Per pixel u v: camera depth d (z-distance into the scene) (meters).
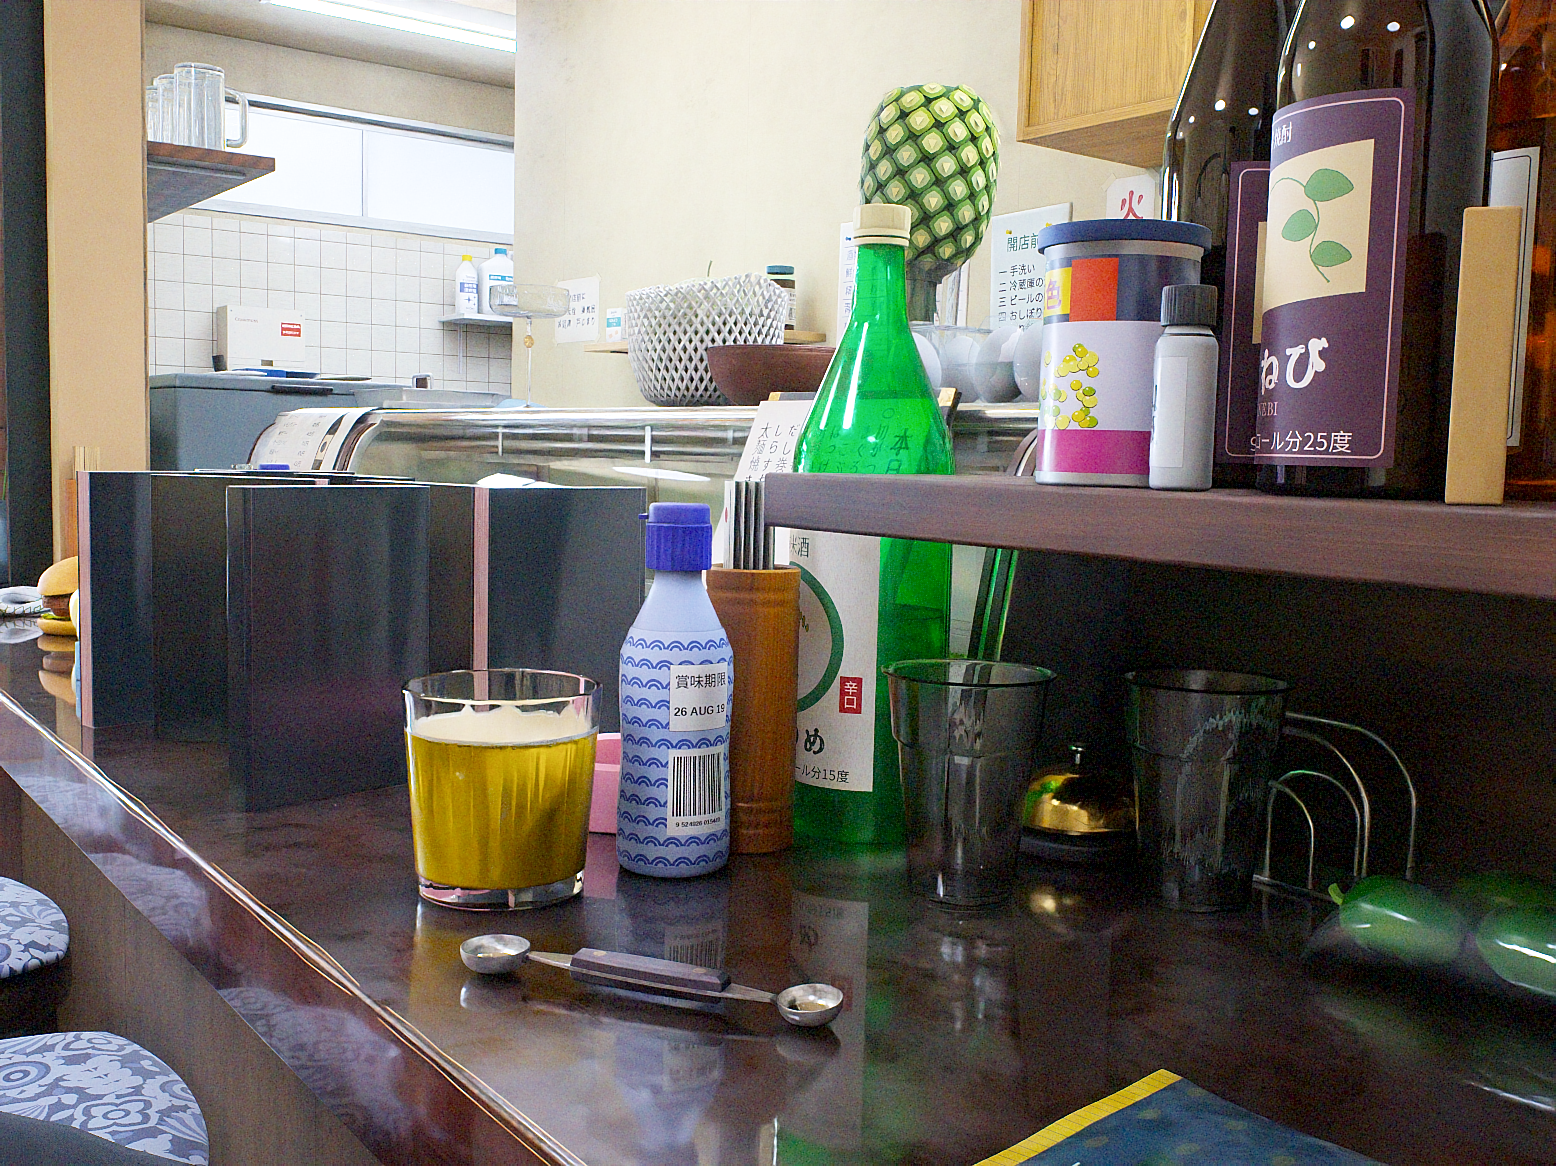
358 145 5.860
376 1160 1.219
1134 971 0.698
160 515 1.152
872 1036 0.612
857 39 3.240
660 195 3.898
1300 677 0.898
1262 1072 0.586
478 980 0.663
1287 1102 0.559
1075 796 0.880
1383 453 0.545
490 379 6.216
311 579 0.969
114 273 2.218
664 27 3.855
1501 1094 0.570
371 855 0.858
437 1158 0.582
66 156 2.164
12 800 2.455
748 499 0.882
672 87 3.834
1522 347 0.586
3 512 2.318
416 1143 0.598
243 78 5.501
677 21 3.805
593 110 4.161
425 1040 0.596
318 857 0.851
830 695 0.903
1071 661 0.996
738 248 3.624
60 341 2.181
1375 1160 0.498
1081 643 1.000
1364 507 0.525
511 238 6.287
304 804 0.973
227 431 2.379
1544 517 0.474
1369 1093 0.568
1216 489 0.658
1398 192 0.537
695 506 0.823
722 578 0.872
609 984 0.648
